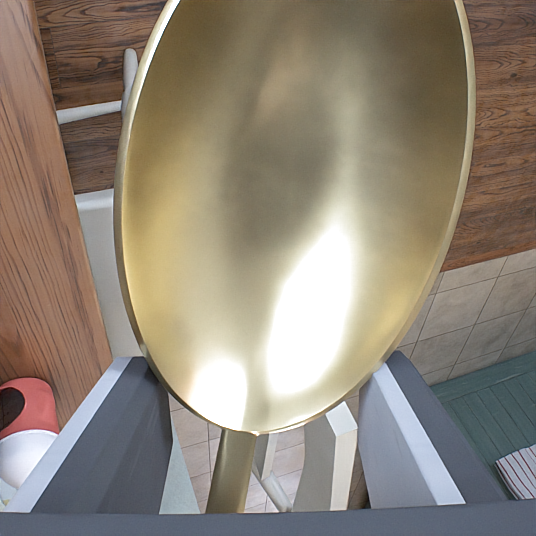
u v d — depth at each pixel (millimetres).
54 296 456
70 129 1159
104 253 838
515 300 2434
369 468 96
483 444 2520
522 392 2736
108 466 67
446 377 2735
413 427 73
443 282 2107
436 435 70
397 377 90
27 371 507
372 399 93
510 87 1523
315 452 628
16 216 391
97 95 1129
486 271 2167
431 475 61
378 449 88
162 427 97
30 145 358
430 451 66
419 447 67
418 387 85
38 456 459
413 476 66
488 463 2454
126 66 1040
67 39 1027
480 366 2799
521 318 2587
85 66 1077
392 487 77
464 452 66
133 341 1002
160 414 96
